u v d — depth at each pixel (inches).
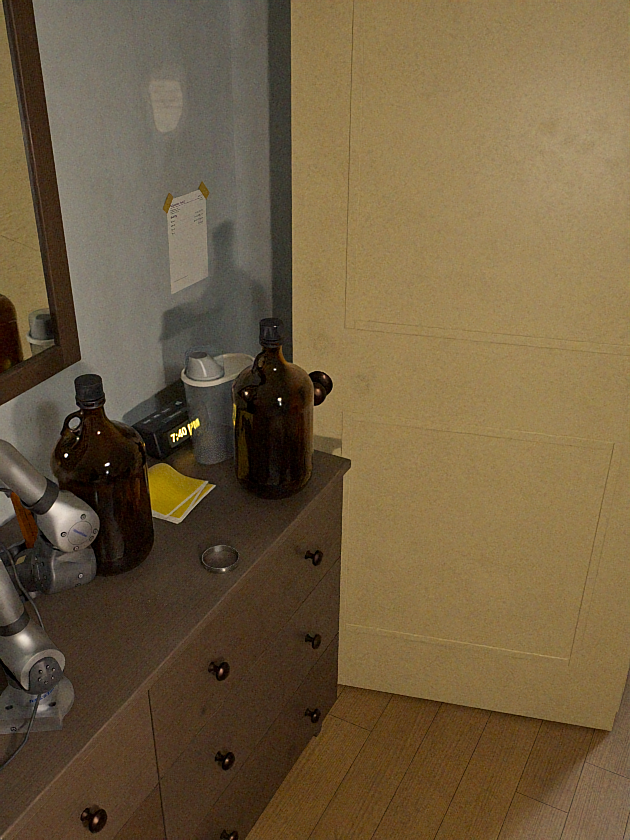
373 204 68.56
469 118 63.95
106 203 68.17
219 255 84.19
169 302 78.74
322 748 88.01
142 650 54.67
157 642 55.28
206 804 65.66
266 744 73.63
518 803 82.72
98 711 50.46
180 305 80.38
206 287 83.51
